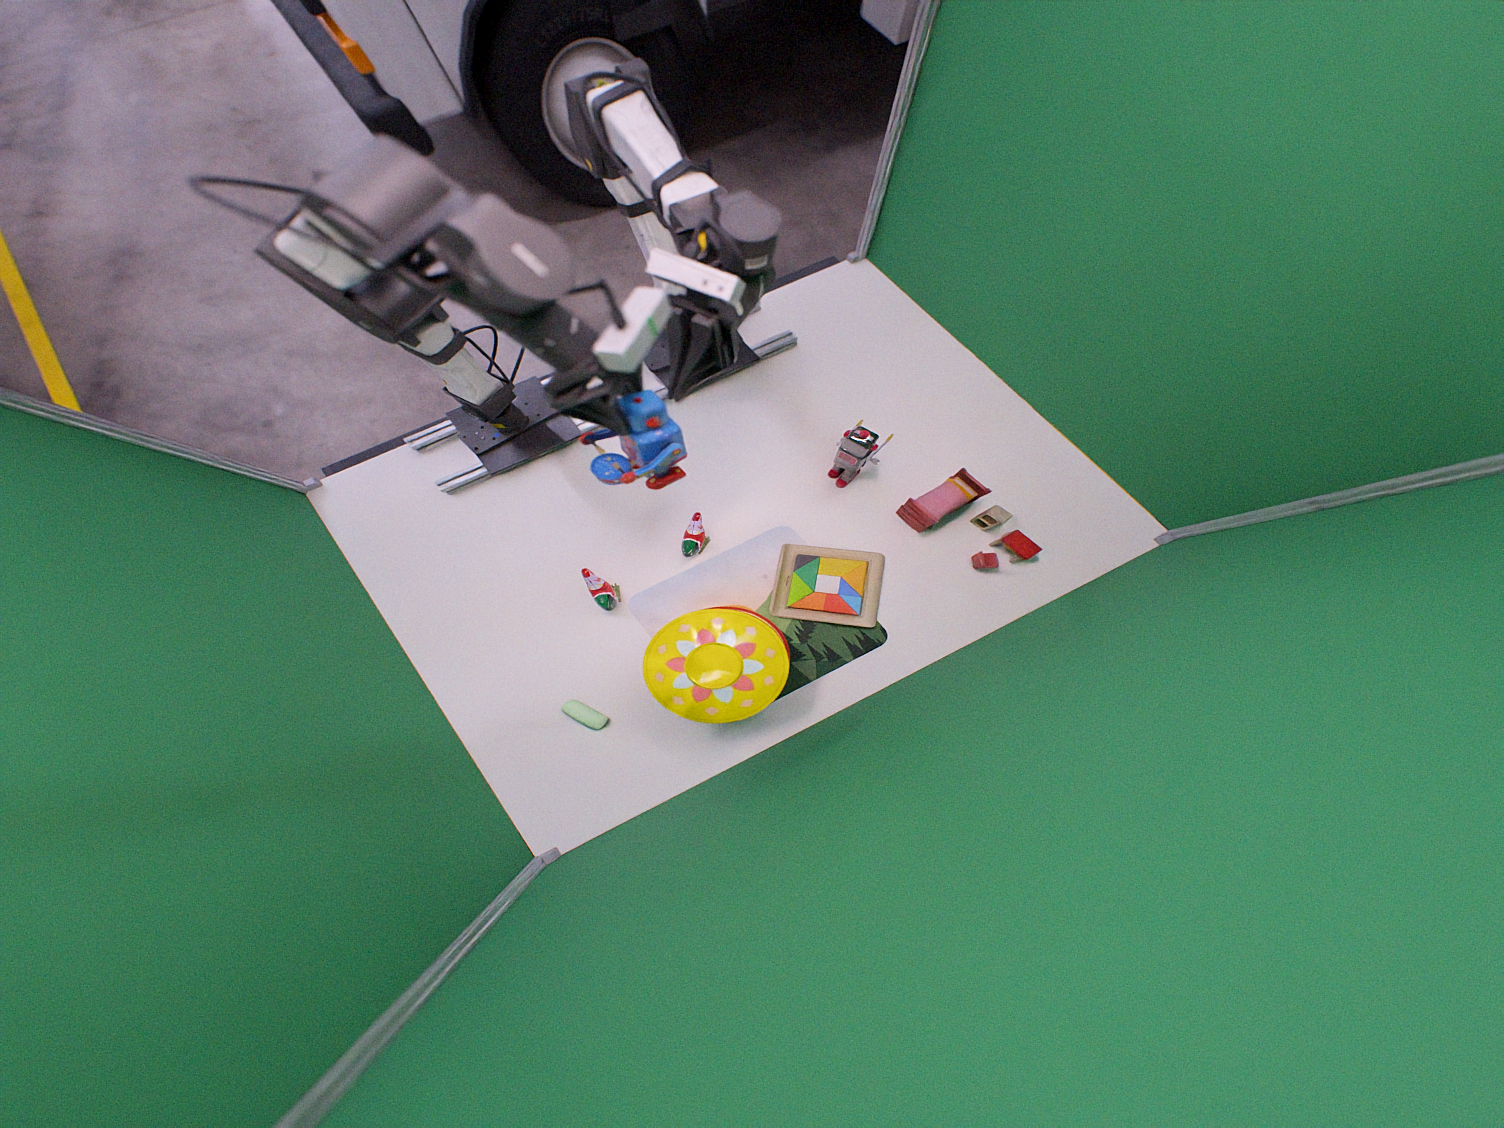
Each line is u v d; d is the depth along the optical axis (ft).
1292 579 1.487
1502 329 1.366
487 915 1.885
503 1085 0.958
